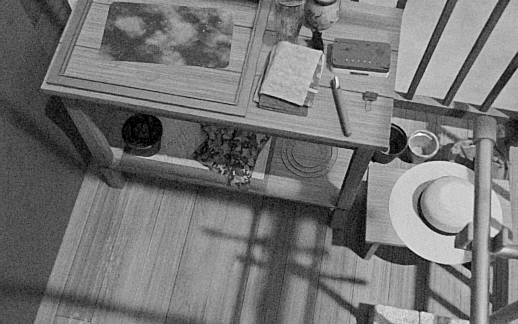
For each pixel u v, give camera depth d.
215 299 2.005
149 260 2.059
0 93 1.502
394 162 2.235
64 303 1.992
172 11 1.647
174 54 1.586
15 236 1.720
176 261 2.059
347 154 2.024
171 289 2.017
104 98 1.526
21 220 1.741
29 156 1.721
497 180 1.947
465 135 2.289
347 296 2.016
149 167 1.990
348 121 1.480
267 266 2.056
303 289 2.024
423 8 3.118
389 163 2.233
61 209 2.026
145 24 1.626
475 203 0.914
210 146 1.987
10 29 1.496
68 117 1.950
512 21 3.091
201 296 2.009
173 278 2.034
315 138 1.502
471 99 2.884
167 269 2.047
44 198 1.873
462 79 1.998
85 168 2.184
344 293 2.021
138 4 1.655
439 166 1.960
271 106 1.503
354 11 1.658
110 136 2.039
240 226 2.117
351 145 1.500
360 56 1.546
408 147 2.163
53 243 2.008
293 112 1.508
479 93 2.899
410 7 3.120
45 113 1.776
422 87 2.909
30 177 1.751
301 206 2.153
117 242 2.085
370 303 2.007
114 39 1.603
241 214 2.137
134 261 2.057
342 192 1.823
